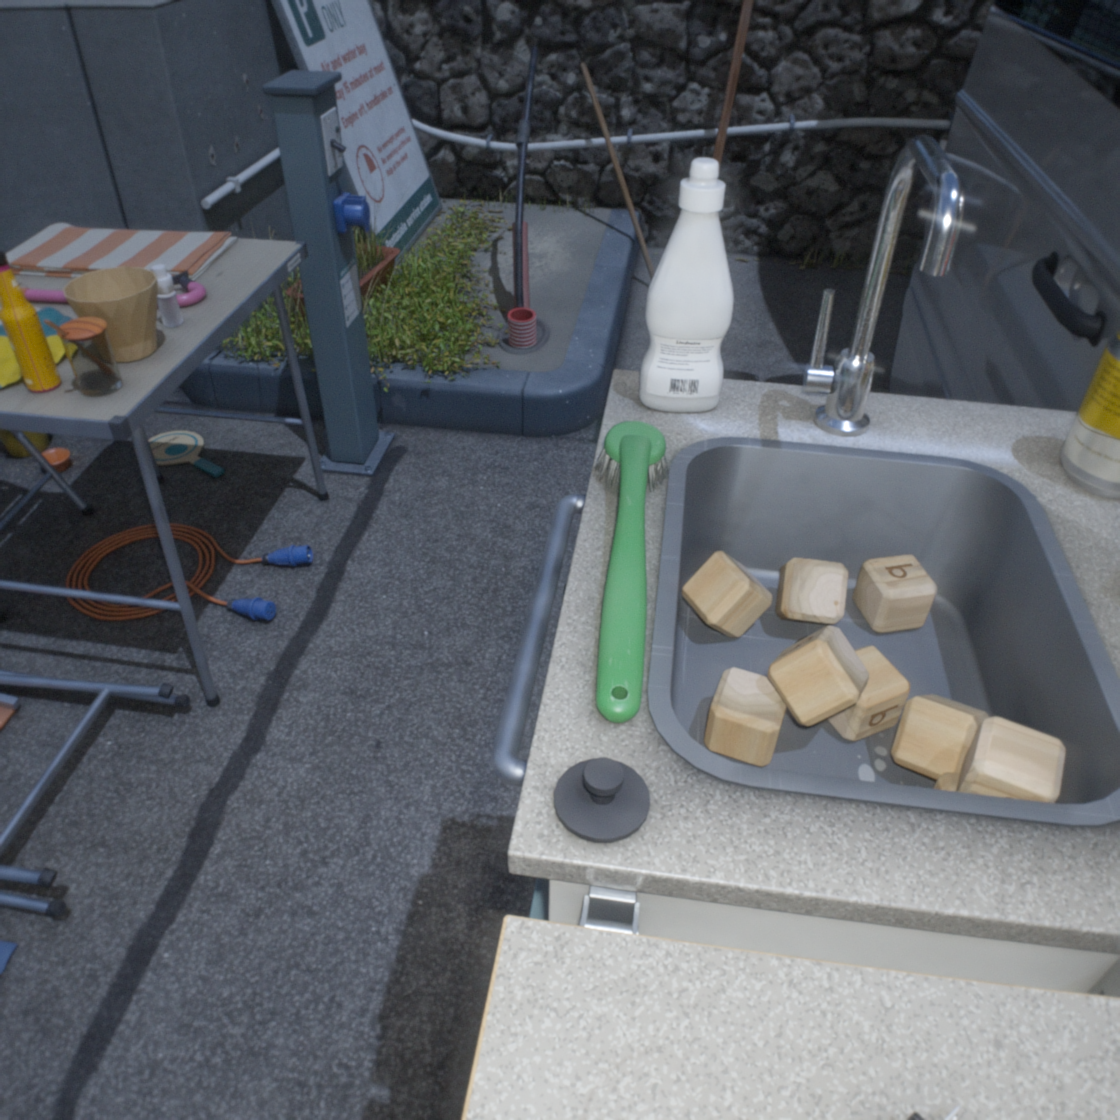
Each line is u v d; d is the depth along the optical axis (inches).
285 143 77.55
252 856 62.00
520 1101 12.56
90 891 59.58
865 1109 12.51
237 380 106.41
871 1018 13.50
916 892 15.03
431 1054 52.05
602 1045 13.18
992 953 15.49
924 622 26.23
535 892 20.75
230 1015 53.50
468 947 57.24
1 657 76.24
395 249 122.83
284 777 67.25
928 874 15.29
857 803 16.42
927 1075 12.86
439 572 85.96
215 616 80.72
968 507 25.59
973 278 61.16
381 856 62.24
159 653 77.00
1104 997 13.77
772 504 26.79
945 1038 13.27
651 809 16.28
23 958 55.79
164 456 100.20
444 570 86.20
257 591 83.43
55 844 62.28
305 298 87.02
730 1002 13.69
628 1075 12.86
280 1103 49.75
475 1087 12.70
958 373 62.56
